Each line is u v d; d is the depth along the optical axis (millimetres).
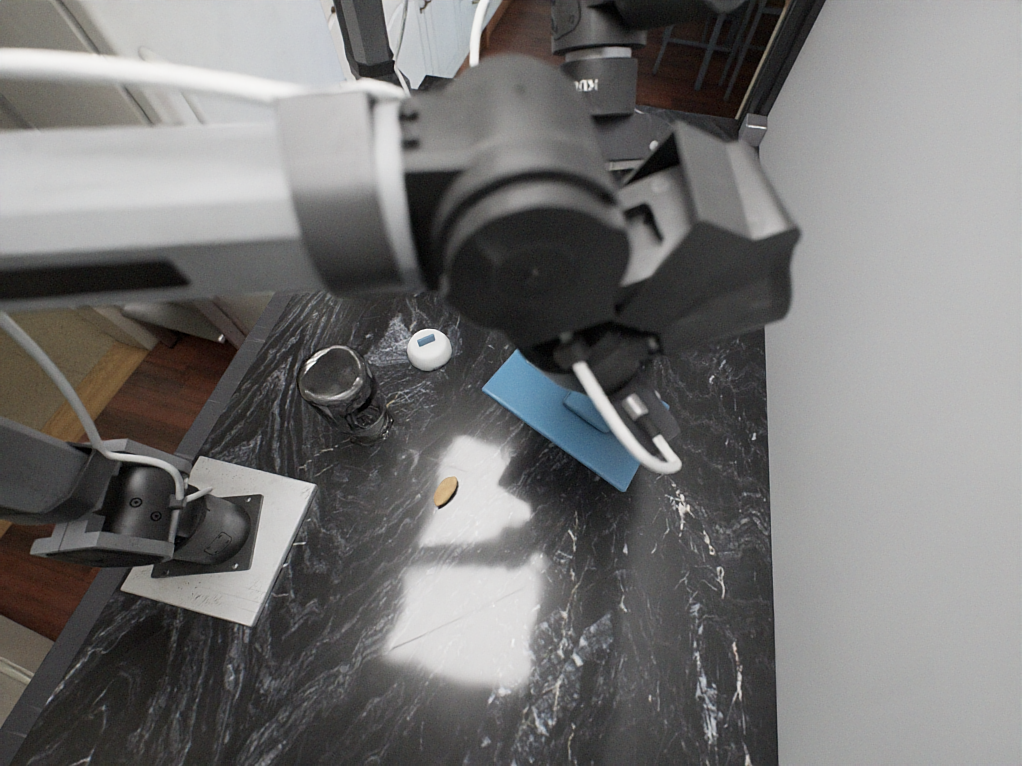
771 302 174
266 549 479
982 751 241
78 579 1282
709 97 2448
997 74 325
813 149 599
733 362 607
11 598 1257
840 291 466
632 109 287
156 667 436
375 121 119
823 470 431
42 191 115
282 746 408
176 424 1510
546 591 471
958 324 313
